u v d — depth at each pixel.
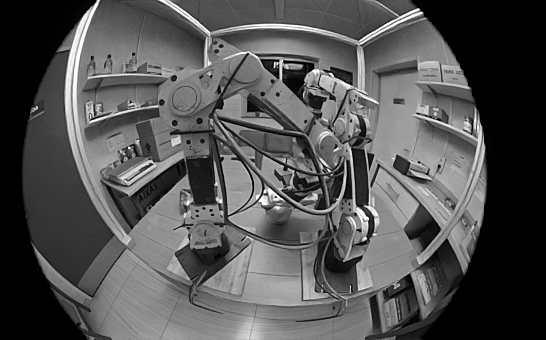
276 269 0.295
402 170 0.527
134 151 0.983
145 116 1.093
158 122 0.809
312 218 0.459
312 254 0.316
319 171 0.179
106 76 0.348
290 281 0.260
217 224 0.238
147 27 0.501
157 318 0.393
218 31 0.554
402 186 0.491
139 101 0.945
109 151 0.720
